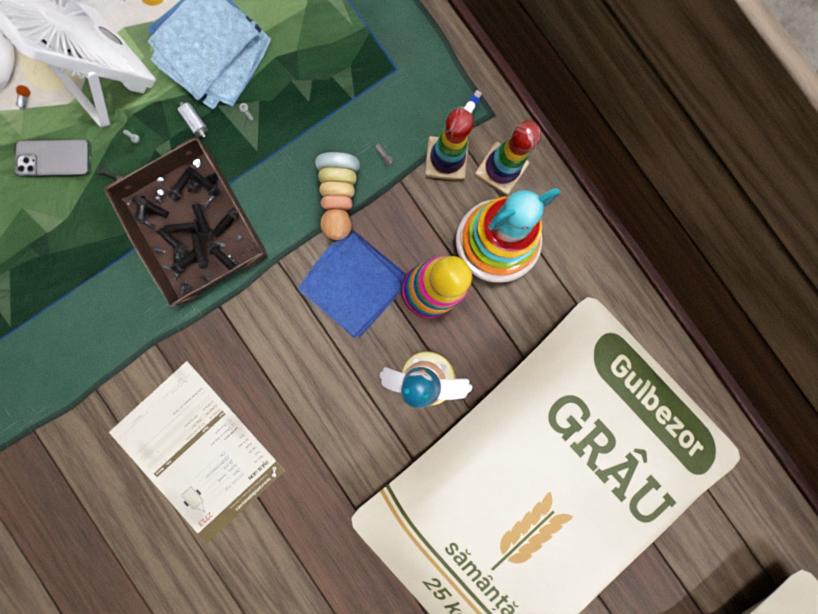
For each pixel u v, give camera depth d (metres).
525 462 0.675
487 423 0.706
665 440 0.679
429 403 0.659
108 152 0.826
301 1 0.835
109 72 0.738
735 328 0.698
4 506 0.804
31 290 0.817
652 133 0.606
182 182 0.802
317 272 0.808
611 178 0.743
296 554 0.804
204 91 0.799
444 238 0.818
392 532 0.701
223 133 0.826
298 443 0.805
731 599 0.790
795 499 0.796
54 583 0.799
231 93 0.814
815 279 0.522
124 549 0.800
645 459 0.675
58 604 0.797
